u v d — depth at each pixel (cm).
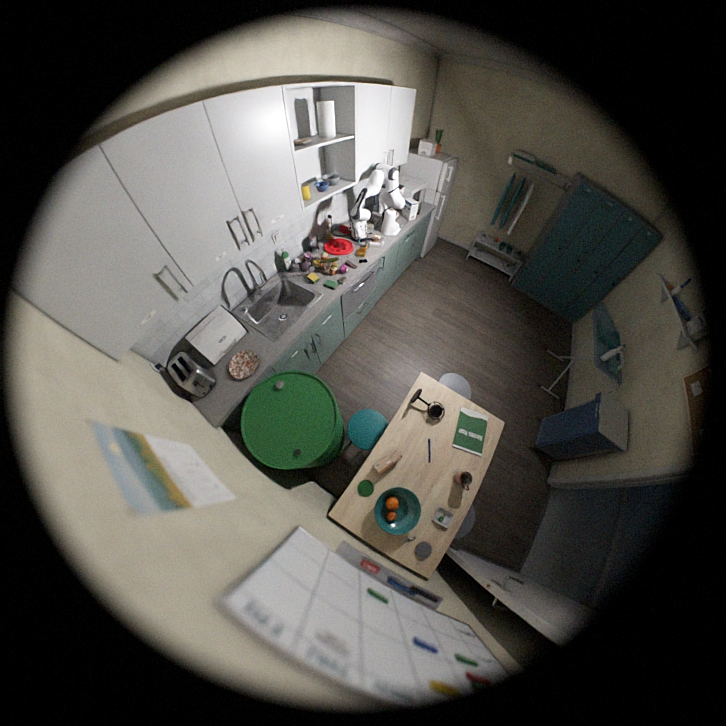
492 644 41.7
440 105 185.6
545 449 174.1
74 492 18.3
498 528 155.1
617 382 129.7
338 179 134.3
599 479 113.6
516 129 162.3
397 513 107.5
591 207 150.1
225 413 116.8
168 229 65.7
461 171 245.6
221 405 119.0
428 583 88.0
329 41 68.8
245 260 139.8
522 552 141.4
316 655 21.2
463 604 75.3
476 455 122.1
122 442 39.4
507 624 62.6
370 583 59.5
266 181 89.1
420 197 225.0
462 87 153.9
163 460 49.2
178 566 24.3
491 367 232.7
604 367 135.2
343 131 112.1
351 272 171.7
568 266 215.7
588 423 127.9
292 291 177.1
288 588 36.6
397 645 31.4
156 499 34.6
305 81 83.6
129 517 24.8
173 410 85.8
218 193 74.2
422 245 294.9
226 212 82.9
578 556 128.8
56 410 25.3
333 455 160.9
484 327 259.4
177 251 74.1
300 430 116.5
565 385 220.8
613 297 185.6
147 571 18.9
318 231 185.7
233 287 143.7
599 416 117.5
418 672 23.3
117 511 23.5
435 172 206.6
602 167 129.8
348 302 190.7
